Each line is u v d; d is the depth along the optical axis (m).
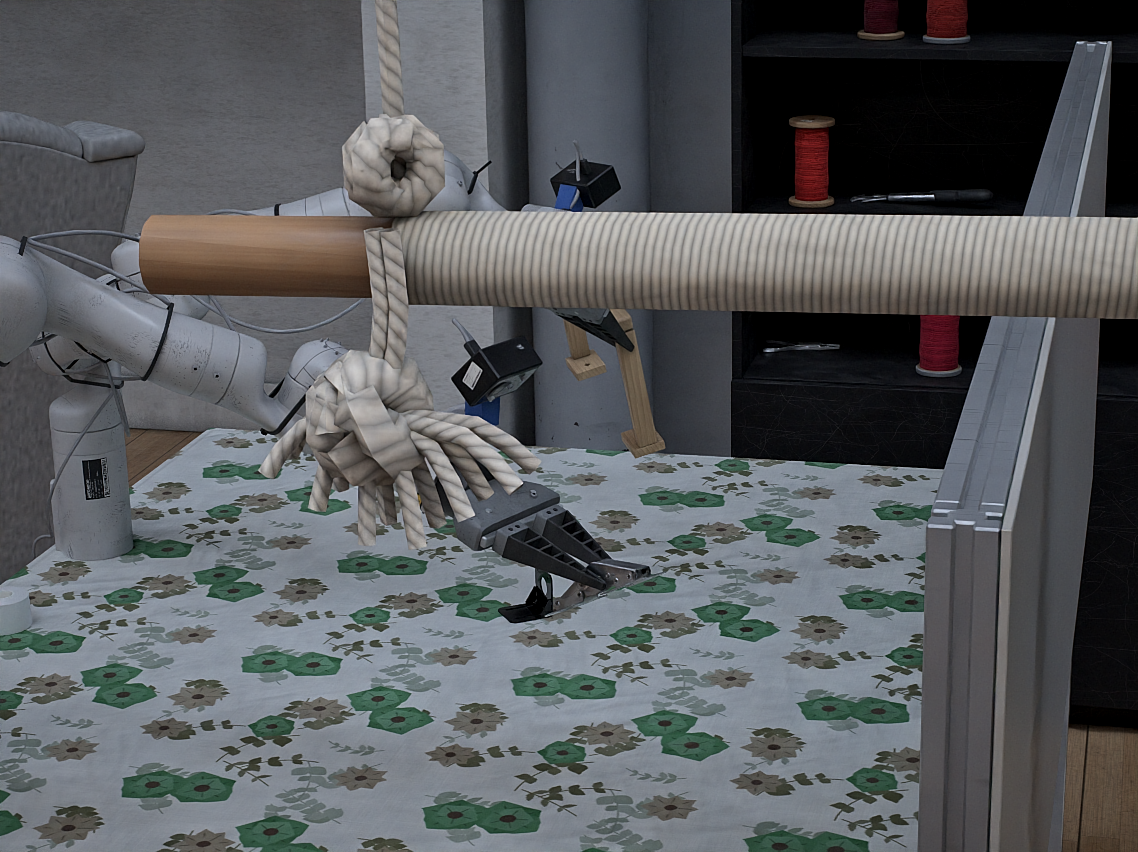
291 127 5.625
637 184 4.069
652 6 4.238
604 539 2.963
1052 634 1.917
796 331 4.319
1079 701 4.034
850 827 2.186
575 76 3.974
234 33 5.588
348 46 5.528
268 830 2.206
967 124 4.153
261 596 2.796
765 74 4.112
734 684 2.513
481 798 2.262
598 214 0.582
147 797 2.278
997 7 4.078
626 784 2.285
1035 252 0.548
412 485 0.592
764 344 4.235
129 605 2.777
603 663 2.577
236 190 5.709
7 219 4.046
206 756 2.367
